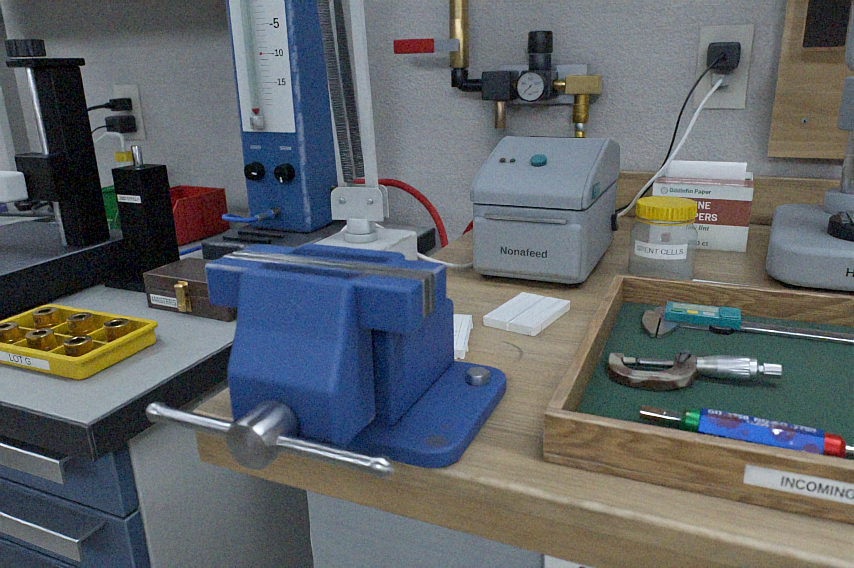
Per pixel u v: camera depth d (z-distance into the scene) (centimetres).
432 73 114.0
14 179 84.2
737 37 93.9
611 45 101.3
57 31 145.8
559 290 73.2
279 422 36.8
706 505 37.9
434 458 41.5
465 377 50.6
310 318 37.8
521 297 68.8
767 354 54.6
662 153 102.9
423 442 42.2
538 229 71.9
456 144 116.1
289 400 38.1
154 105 140.9
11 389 62.7
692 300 64.5
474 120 113.5
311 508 52.1
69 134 86.1
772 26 92.2
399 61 115.8
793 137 92.3
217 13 127.9
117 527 64.6
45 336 67.4
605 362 53.9
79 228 89.1
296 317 38.1
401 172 122.0
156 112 141.2
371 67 118.3
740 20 93.6
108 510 64.4
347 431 38.4
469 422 44.4
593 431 40.4
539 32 100.0
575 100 101.7
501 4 106.1
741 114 96.9
